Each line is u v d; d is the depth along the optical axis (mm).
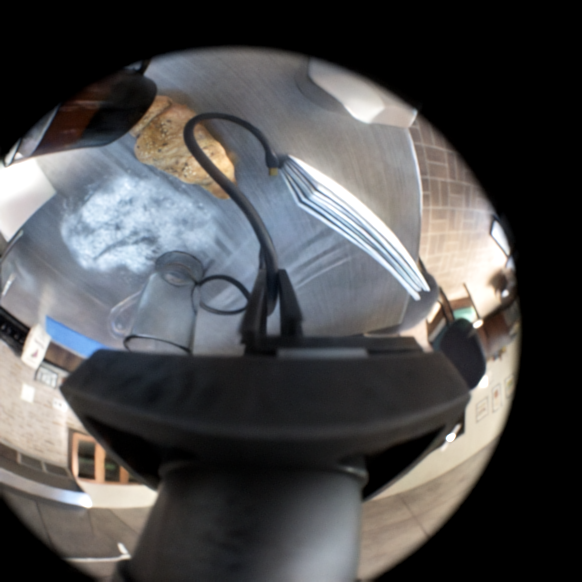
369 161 100
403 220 146
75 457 1356
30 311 372
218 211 187
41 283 270
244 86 53
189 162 107
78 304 345
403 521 596
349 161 110
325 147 104
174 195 167
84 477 1396
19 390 1126
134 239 216
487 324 1107
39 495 418
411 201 117
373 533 733
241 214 189
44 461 1028
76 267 248
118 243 219
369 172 112
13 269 208
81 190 133
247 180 152
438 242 800
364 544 597
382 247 102
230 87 54
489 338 1001
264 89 55
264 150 121
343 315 342
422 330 2010
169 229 206
